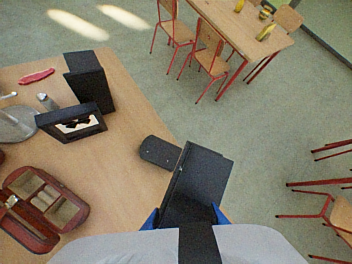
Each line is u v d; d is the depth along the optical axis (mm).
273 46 1318
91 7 1936
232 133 1597
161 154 524
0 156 447
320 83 2472
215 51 1132
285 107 1992
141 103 663
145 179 531
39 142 502
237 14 1421
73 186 472
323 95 2337
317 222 1385
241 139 1591
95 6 1963
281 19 1660
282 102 2023
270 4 3133
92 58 444
